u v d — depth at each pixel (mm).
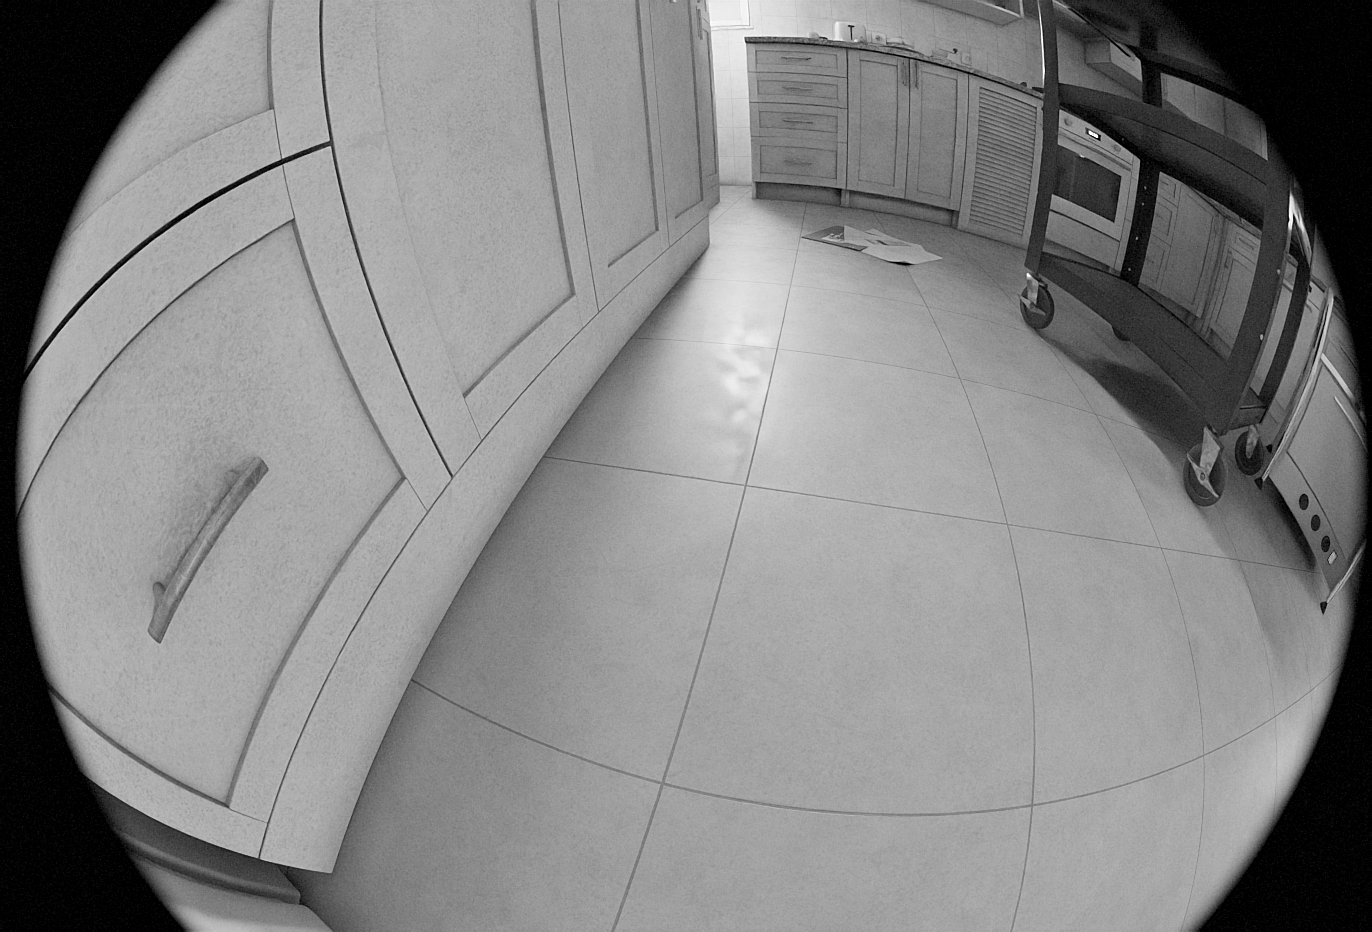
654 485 520
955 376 665
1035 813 212
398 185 246
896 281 995
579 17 344
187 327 112
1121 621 317
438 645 378
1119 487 458
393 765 281
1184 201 772
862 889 208
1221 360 454
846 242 1247
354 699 271
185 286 98
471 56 239
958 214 1591
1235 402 272
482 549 464
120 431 72
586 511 497
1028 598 368
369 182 212
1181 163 298
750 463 537
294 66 86
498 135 333
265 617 195
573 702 342
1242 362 237
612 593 420
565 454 569
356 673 278
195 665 123
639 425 601
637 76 556
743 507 489
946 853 213
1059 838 183
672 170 832
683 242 983
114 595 63
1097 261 1409
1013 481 487
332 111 144
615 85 504
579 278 568
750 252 1156
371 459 301
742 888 223
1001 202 1437
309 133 137
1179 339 478
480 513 453
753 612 398
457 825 251
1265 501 349
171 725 85
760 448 555
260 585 193
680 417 608
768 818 264
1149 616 307
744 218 1518
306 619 233
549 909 206
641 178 695
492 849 240
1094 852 153
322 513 253
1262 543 288
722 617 397
